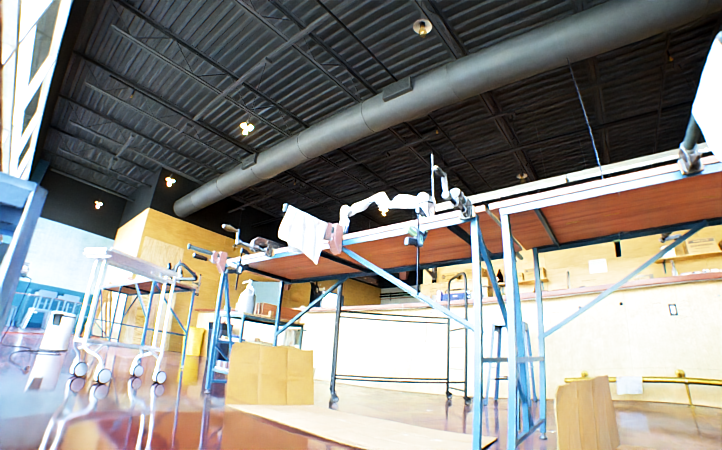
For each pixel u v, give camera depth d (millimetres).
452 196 1429
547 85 4703
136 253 6893
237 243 2109
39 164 7344
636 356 2664
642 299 2783
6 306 691
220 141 6630
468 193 8157
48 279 7348
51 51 3359
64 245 7778
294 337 3552
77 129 6229
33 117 4361
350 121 4459
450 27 3939
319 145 4883
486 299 3690
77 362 2011
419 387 3922
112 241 8867
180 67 4135
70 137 6449
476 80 3497
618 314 2880
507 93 4956
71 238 7947
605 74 4301
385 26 4059
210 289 8226
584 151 6079
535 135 5882
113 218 8991
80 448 903
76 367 1991
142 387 2081
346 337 4848
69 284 7722
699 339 2411
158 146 6887
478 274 1407
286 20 3969
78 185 8278
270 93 5349
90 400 1467
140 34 4092
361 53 4474
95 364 2704
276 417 1843
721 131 675
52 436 966
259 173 5739
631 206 1312
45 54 3457
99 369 1922
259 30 4154
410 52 4440
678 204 1253
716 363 2303
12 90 2473
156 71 4791
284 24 4069
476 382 1257
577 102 4931
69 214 7990
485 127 5779
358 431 1681
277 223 10401
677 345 2492
